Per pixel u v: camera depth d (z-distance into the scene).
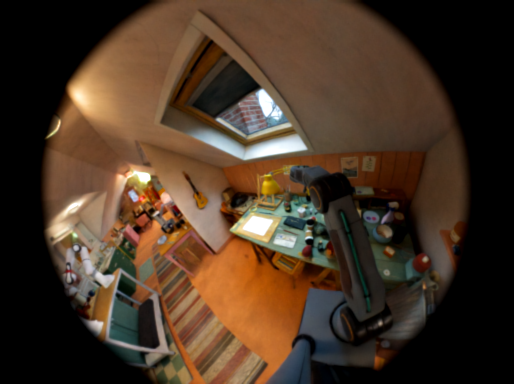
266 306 1.014
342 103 0.389
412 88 0.153
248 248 1.869
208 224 1.806
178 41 0.188
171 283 1.545
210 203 1.831
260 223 1.167
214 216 1.894
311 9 0.098
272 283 1.245
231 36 0.200
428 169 0.363
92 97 0.250
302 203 1.210
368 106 0.342
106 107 0.376
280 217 1.142
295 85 0.373
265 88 0.407
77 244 0.472
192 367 0.441
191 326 0.891
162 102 0.471
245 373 0.415
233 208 1.612
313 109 0.483
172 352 0.540
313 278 1.118
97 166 1.169
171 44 0.191
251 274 1.442
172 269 1.842
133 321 0.748
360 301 0.145
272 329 0.776
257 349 0.621
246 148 1.411
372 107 0.336
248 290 1.246
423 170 0.418
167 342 0.663
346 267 0.205
